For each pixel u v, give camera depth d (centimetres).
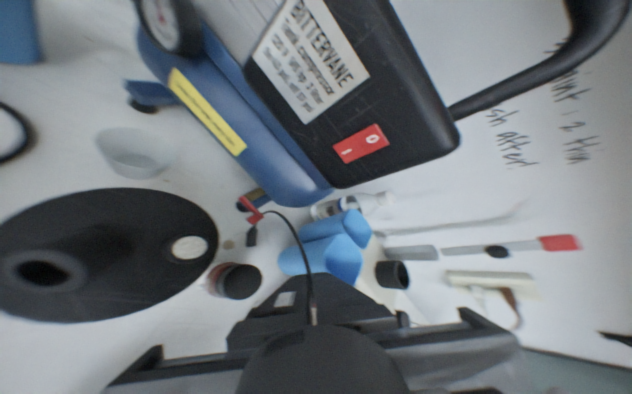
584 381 32.8
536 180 22.0
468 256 32.8
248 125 16.9
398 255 30.2
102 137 17.5
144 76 22.5
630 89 15.6
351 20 8.6
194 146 23.4
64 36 18.5
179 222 11.0
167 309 16.0
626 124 16.7
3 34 13.0
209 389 6.3
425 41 19.0
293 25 9.7
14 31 13.2
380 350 6.2
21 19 13.0
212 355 7.8
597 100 16.6
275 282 23.9
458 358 6.5
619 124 16.9
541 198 22.9
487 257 31.2
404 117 10.1
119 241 8.3
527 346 40.4
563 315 31.7
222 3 11.7
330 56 9.8
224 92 16.0
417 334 7.8
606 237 22.5
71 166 15.4
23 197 13.2
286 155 17.9
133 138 19.2
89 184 15.7
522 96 18.4
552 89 17.3
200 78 15.7
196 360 7.7
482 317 7.7
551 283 29.1
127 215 9.5
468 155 23.5
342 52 9.5
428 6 17.5
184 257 9.6
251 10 10.9
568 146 19.2
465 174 25.0
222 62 14.3
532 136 19.9
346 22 8.7
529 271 29.5
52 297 7.1
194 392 6.3
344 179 14.4
